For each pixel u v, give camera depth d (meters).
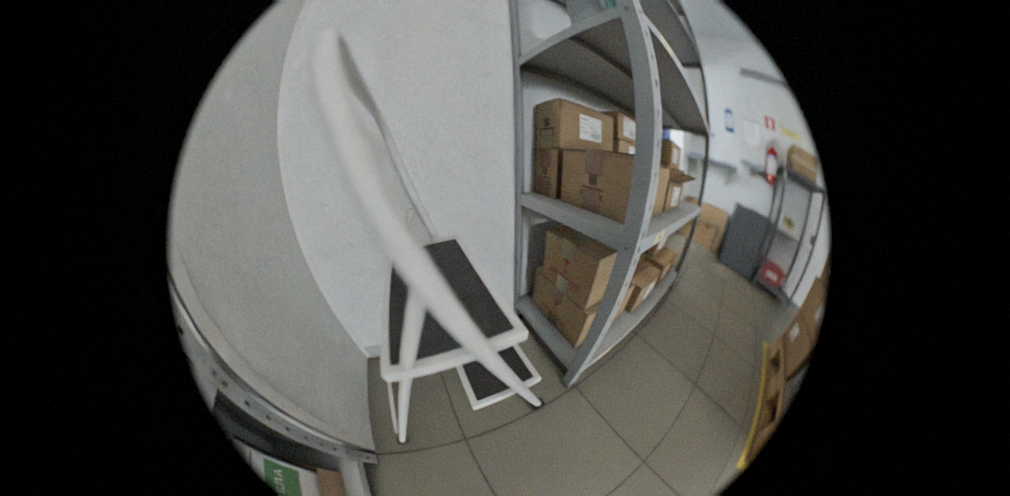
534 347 0.669
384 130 0.314
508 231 0.626
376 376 0.507
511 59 0.374
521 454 0.307
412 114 0.358
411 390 0.486
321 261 0.385
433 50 0.288
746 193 0.713
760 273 0.540
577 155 0.381
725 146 0.800
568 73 0.417
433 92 0.352
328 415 0.193
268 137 0.153
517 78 0.388
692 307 0.682
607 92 0.504
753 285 0.589
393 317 0.245
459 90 0.375
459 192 0.502
